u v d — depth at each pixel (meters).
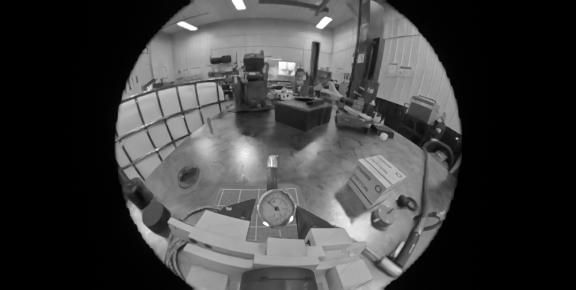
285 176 0.346
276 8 3.076
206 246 0.057
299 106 0.626
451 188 0.249
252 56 0.701
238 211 0.104
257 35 4.312
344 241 0.086
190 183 0.279
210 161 0.372
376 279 0.107
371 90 1.513
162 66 3.449
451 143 0.997
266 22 3.991
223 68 4.921
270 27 4.168
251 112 0.878
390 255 0.141
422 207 0.222
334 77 5.199
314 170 0.376
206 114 0.971
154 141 0.600
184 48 3.858
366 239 0.184
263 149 0.462
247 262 0.054
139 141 0.489
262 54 0.745
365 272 0.051
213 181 0.300
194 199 0.239
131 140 0.431
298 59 5.185
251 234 0.193
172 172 0.298
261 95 0.864
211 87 0.943
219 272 0.052
